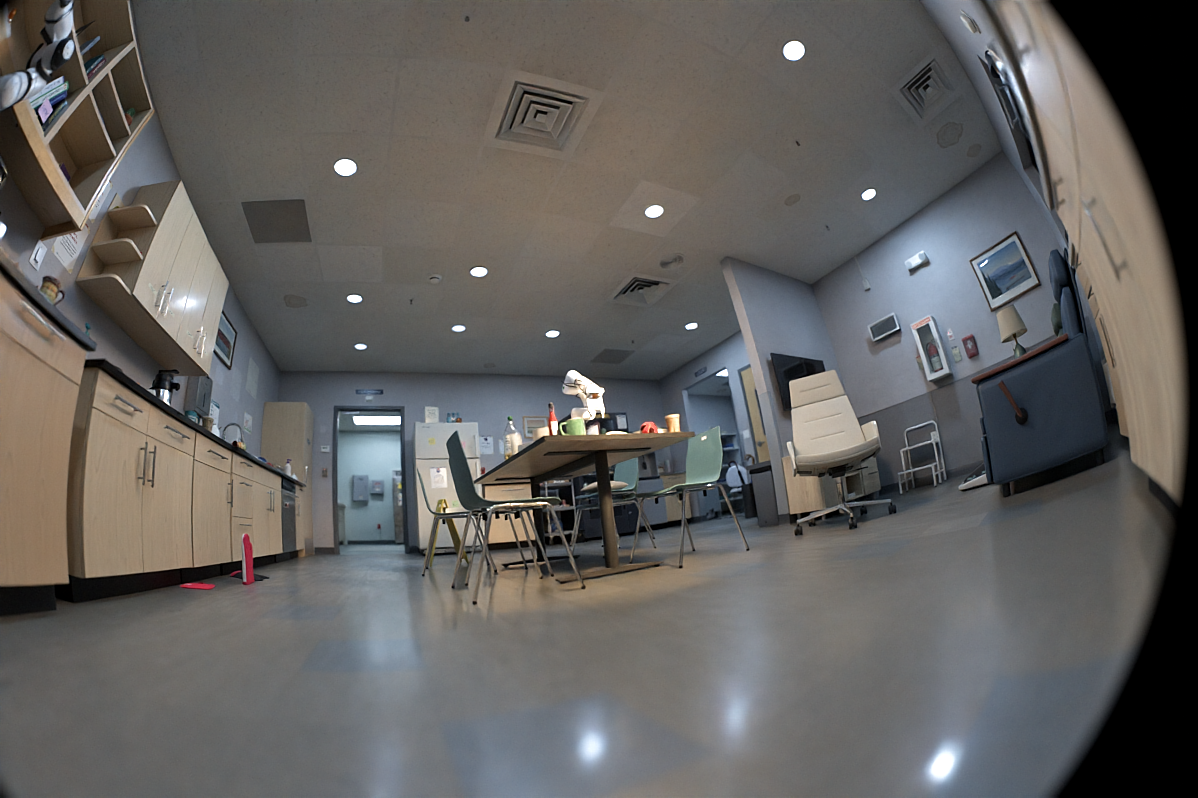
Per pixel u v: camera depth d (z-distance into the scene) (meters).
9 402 0.442
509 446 2.684
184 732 0.328
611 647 0.904
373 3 1.274
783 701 0.437
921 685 0.292
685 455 6.811
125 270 1.384
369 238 3.179
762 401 3.422
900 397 3.174
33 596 0.455
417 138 2.264
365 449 9.335
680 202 3.032
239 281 3.352
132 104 0.970
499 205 3.007
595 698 0.614
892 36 1.062
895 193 2.510
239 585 1.840
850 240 3.342
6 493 0.403
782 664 0.570
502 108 2.114
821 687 0.432
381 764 0.393
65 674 0.285
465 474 1.943
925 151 1.899
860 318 3.635
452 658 0.906
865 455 2.060
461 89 1.940
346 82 1.731
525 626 1.210
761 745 0.343
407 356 5.630
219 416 3.290
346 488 8.931
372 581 2.419
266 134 1.918
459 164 2.545
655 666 0.726
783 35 1.402
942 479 2.620
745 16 1.346
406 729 0.511
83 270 1.152
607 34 1.604
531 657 0.892
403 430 5.896
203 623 0.961
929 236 2.599
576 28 1.571
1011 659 0.187
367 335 4.887
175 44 1.010
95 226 1.174
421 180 2.644
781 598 1.006
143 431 1.287
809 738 0.315
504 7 1.426
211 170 2.025
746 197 2.917
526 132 2.323
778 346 3.628
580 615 1.293
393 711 0.578
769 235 3.410
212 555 1.903
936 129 1.623
